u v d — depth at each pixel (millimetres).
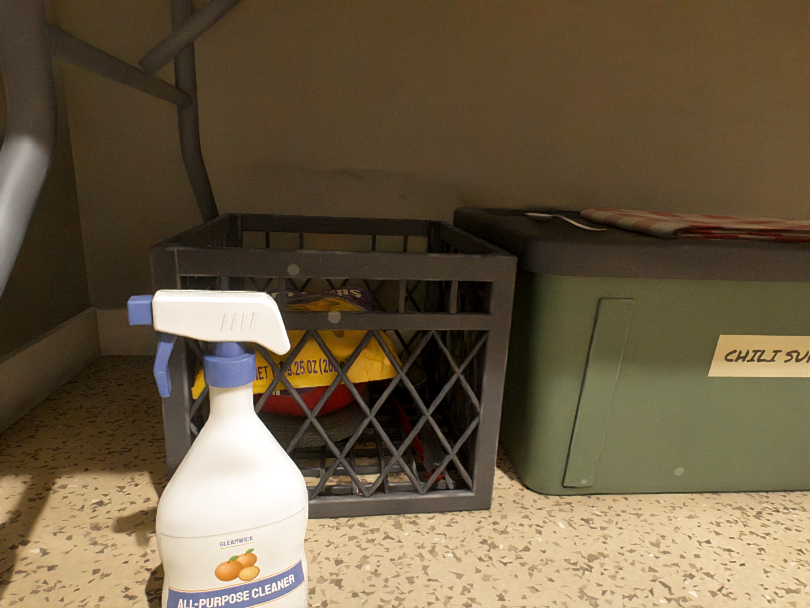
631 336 510
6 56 299
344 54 845
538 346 518
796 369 544
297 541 376
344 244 927
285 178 884
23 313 710
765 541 523
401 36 849
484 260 471
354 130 878
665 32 902
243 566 357
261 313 332
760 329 523
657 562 485
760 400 554
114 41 800
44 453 610
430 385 828
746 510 570
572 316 495
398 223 771
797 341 531
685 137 956
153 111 832
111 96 819
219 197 879
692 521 546
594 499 574
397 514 532
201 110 840
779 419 566
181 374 458
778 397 555
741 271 479
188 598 354
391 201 918
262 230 745
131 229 874
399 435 668
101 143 835
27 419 686
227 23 813
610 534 519
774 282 505
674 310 505
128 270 891
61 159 801
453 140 904
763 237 570
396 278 464
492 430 519
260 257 441
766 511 571
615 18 885
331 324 466
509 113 904
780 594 457
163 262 430
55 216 785
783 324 523
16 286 694
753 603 445
